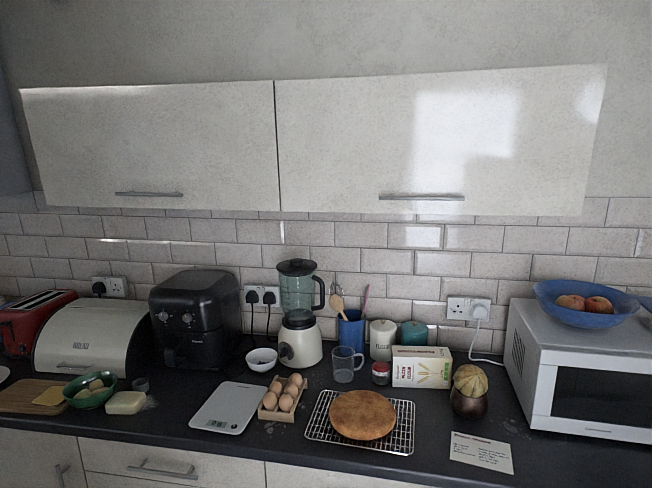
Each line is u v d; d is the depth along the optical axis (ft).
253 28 4.489
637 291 4.483
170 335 4.613
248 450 3.606
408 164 3.510
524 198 3.409
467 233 4.652
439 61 4.226
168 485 4.020
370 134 3.499
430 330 5.091
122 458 4.035
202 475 3.893
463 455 3.477
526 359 3.879
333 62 4.427
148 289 5.749
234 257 5.334
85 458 4.134
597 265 4.494
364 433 3.532
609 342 3.571
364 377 4.581
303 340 4.655
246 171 3.817
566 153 3.252
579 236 4.432
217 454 3.693
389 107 3.407
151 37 4.737
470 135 3.348
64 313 5.053
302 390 4.196
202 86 3.665
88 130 4.013
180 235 5.395
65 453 4.168
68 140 4.087
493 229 4.582
